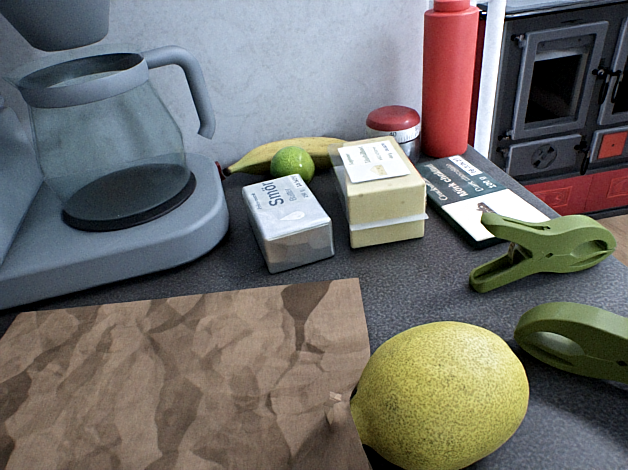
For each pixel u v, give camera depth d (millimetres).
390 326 337
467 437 210
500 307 341
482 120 682
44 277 383
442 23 463
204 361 328
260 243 410
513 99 1554
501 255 389
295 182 448
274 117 573
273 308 365
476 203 439
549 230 339
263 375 312
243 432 278
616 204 1862
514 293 351
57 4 330
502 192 450
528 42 1434
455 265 385
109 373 328
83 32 354
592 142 1691
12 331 375
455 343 227
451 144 534
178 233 399
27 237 418
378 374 230
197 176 483
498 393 214
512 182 484
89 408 305
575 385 281
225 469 260
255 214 408
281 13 510
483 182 469
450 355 222
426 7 540
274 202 421
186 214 420
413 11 539
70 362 341
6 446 288
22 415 306
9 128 451
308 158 498
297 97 565
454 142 533
